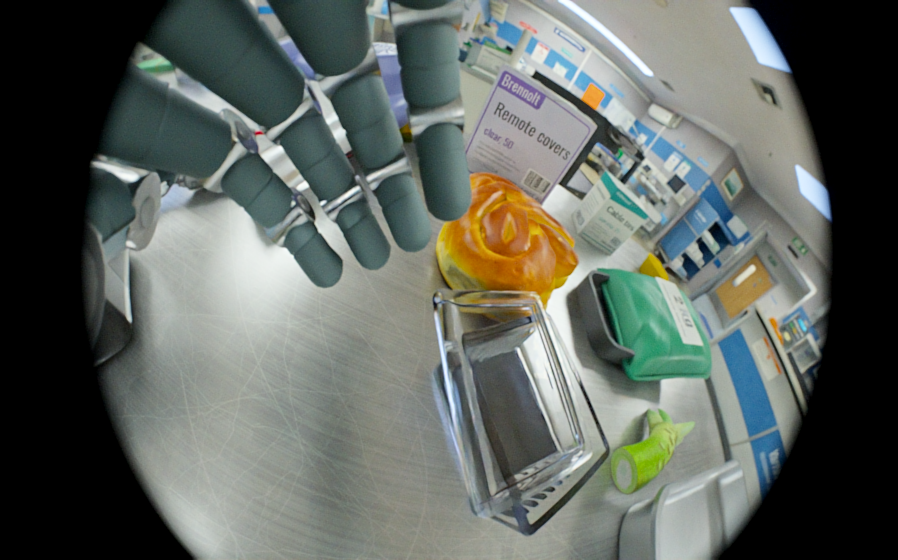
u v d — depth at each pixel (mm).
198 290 92
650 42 2173
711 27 950
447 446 109
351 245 86
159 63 162
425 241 84
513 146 251
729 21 711
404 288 158
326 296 131
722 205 2948
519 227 165
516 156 258
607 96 4657
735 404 925
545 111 217
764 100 961
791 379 555
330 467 81
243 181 52
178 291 84
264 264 122
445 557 71
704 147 2858
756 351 901
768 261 3350
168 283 82
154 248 84
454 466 103
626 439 149
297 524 59
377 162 69
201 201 119
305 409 92
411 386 122
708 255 3276
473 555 75
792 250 1588
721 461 170
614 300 227
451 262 158
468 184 62
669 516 106
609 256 339
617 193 270
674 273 4008
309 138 60
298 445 80
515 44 4357
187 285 89
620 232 307
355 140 63
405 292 157
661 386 209
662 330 184
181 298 83
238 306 101
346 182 77
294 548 51
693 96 2448
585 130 217
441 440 110
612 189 275
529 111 222
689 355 176
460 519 86
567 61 4365
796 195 1254
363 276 150
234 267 111
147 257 78
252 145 52
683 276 3593
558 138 232
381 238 89
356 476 83
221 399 73
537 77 1201
